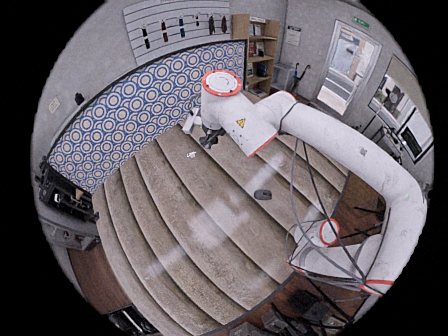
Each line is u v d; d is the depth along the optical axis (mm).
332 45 1213
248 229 586
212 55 761
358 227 1043
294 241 536
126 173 749
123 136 683
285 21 1418
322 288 711
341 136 172
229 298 382
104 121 506
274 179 730
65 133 279
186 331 211
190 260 494
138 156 828
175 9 553
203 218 617
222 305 355
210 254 517
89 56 324
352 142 158
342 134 171
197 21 764
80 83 405
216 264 489
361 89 1324
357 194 1005
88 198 662
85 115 370
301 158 806
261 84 2341
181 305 333
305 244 378
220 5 740
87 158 499
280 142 879
